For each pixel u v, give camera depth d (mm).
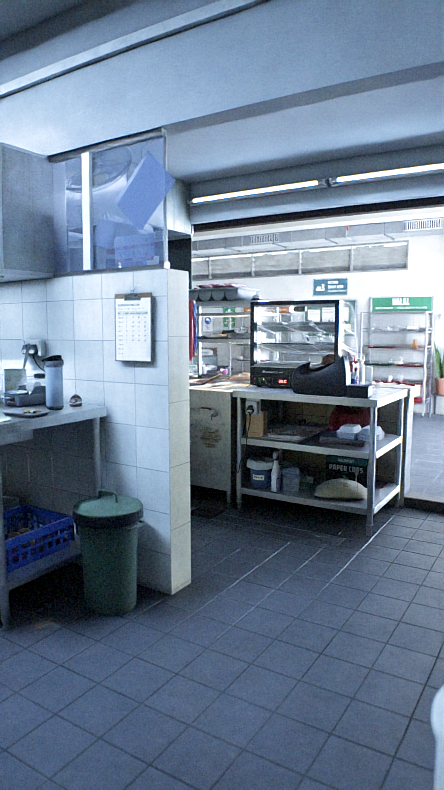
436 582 2717
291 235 8677
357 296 8701
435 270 8036
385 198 3735
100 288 2657
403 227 7767
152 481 2598
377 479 3998
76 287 2742
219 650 2147
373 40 1867
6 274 2642
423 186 3594
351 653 2118
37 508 2796
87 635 2248
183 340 2567
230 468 3801
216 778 1503
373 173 3686
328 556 3057
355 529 3472
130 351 2567
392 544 3219
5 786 1456
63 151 2706
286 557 3048
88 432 2794
